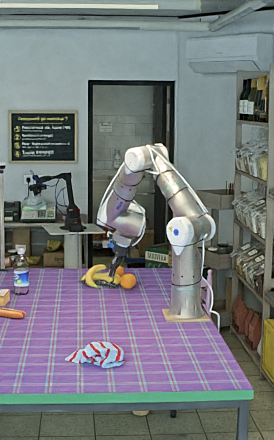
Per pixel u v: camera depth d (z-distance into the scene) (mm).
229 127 6580
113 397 2467
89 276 3884
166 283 3992
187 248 3268
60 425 4327
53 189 7062
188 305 3304
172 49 6966
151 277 4128
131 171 3450
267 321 4959
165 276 4154
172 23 6349
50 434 4203
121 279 3843
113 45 6922
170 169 3414
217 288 6848
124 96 9469
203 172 6862
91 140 7111
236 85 5849
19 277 3683
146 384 2544
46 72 6912
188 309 3304
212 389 2501
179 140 7060
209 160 6793
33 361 2760
